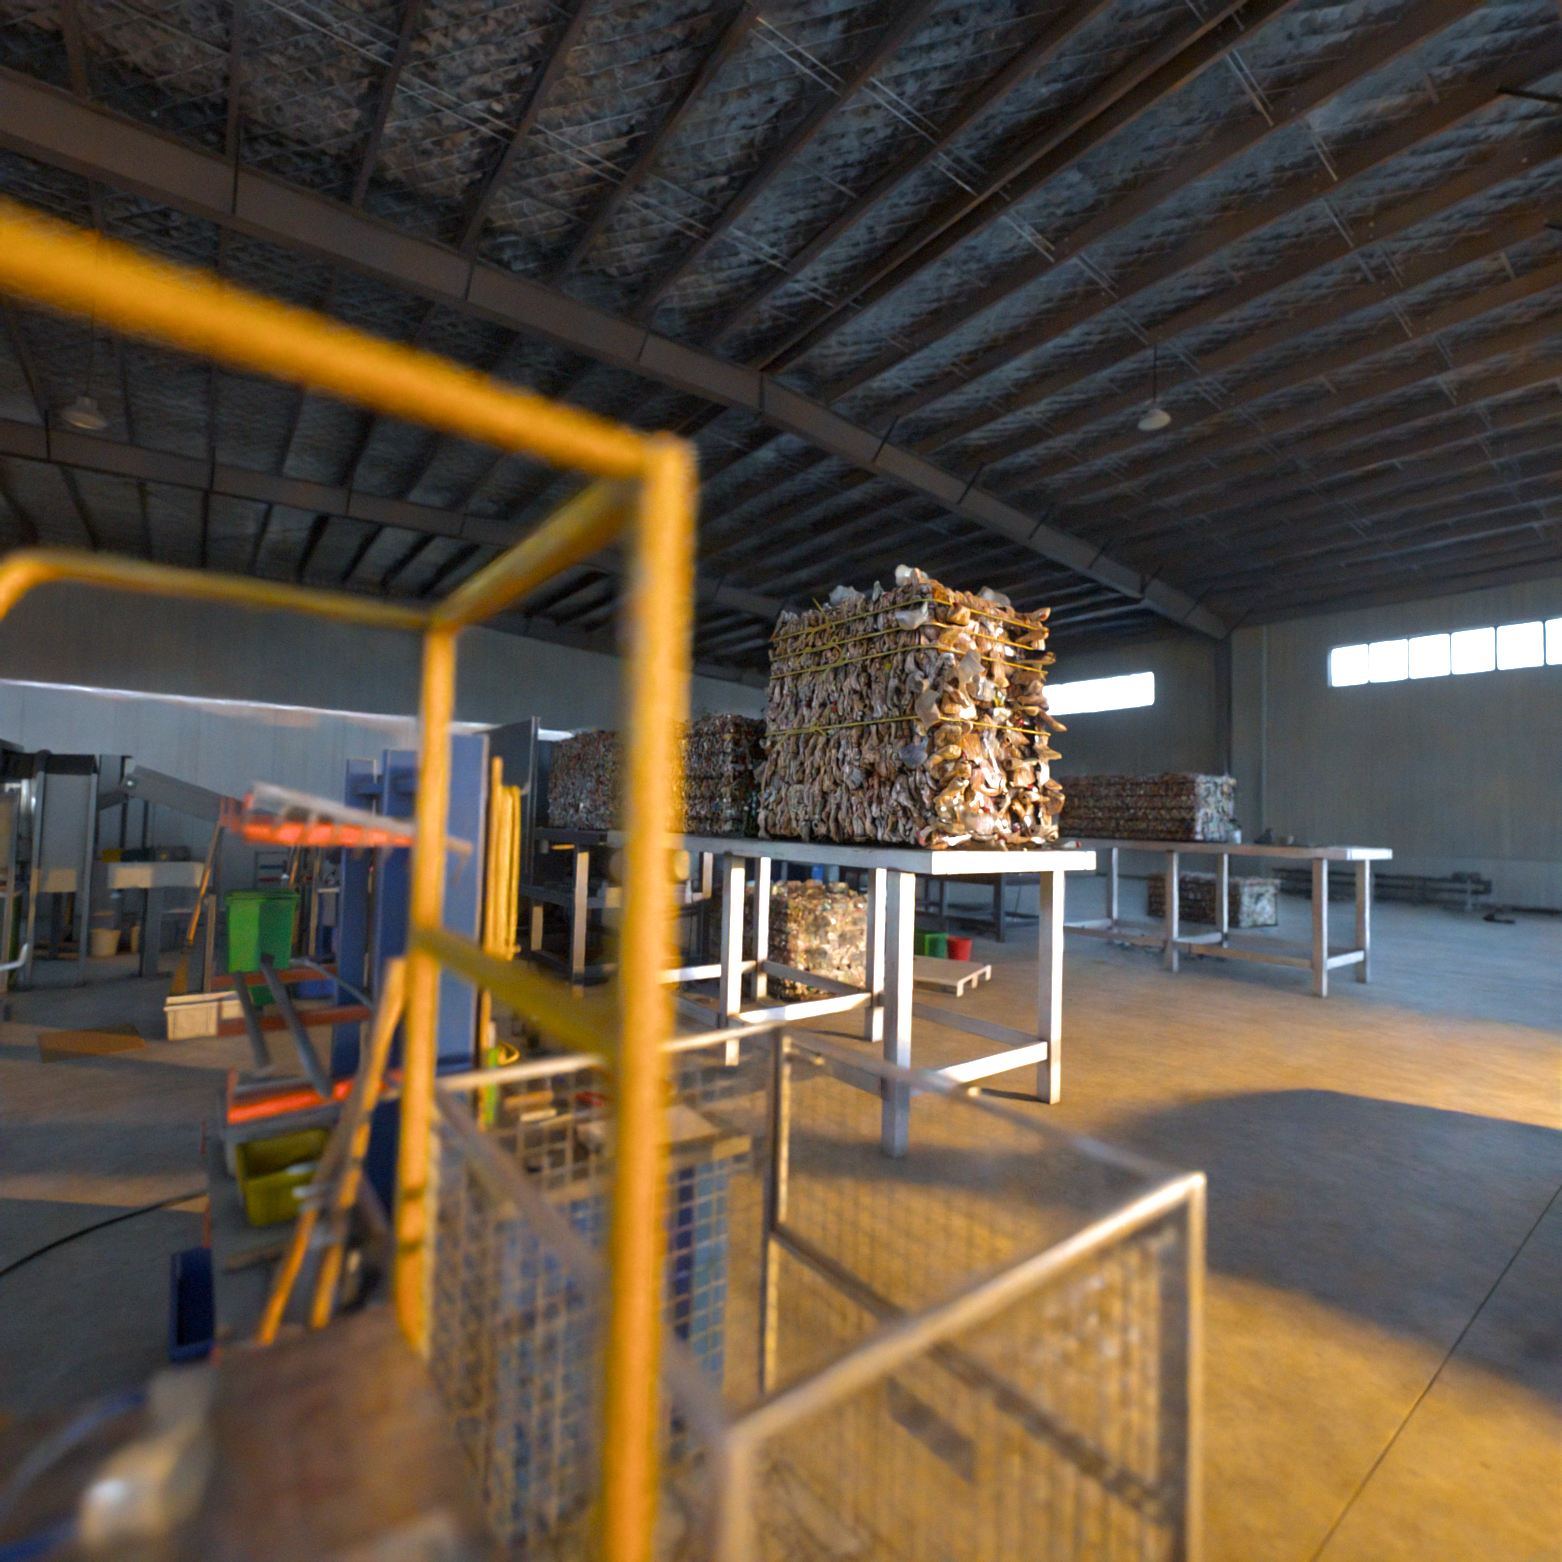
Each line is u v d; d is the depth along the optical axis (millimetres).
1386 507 16230
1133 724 26000
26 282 361
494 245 10221
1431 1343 2516
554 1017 633
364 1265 1069
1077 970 8917
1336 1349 2473
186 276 10758
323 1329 943
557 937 10197
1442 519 16451
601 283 10990
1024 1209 3318
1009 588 23108
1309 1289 2795
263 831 1436
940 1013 5333
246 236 10018
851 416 14481
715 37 7463
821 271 10794
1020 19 7315
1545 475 14365
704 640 30703
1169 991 7902
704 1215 1870
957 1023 5213
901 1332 740
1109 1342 2475
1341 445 14309
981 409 13987
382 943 2109
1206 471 15604
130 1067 4760
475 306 10057
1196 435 14334
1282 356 11985
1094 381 12934
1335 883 19985
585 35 7430
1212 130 8427
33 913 6646
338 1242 1238
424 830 1032
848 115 8318
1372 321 11099
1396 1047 6045
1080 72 7852
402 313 11616
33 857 6651
